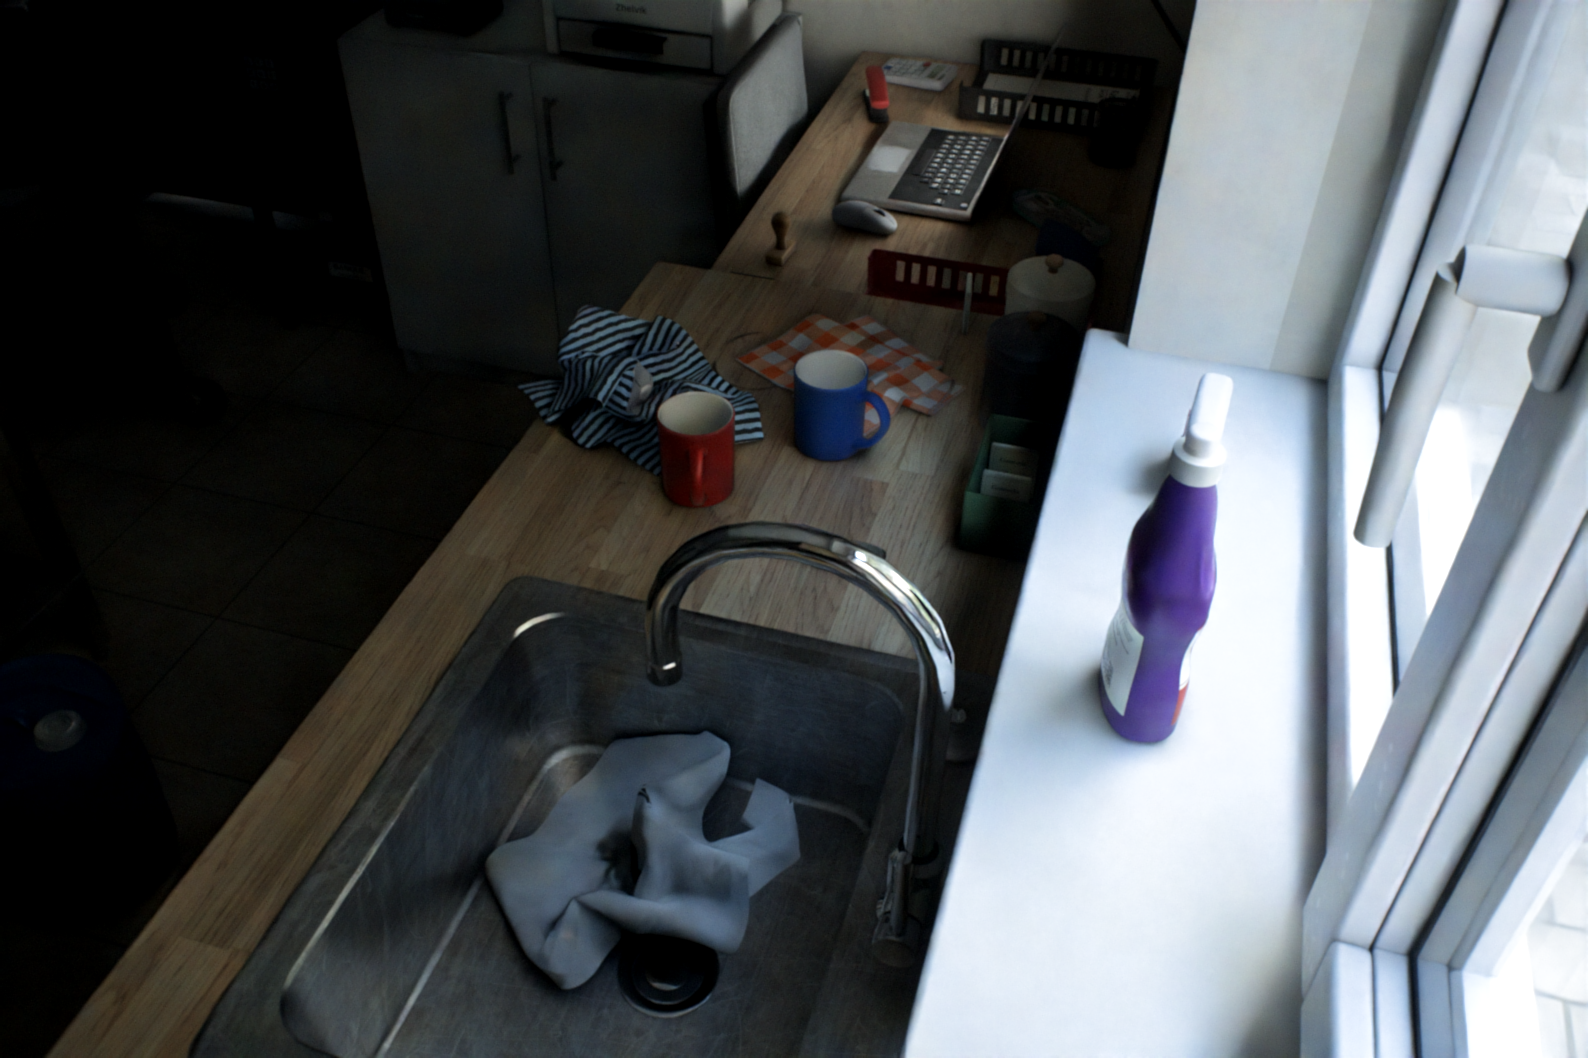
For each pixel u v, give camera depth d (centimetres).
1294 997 75.3
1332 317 118.4
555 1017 116.7
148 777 207.5
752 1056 114.1
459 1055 113.9
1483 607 52.9
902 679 123.6
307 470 295.9
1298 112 108.7
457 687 122.3
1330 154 110.0
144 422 308.9
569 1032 115.6
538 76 264.0
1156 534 81.0
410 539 278.7
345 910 106.0
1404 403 51.0
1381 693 86.0
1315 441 115.0
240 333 337.9
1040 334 146.0
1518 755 56.3
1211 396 104.3
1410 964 65.4
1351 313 115.5
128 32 361.8
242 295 351.9
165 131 378.5
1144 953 77.3
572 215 281.4
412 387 320.6
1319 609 99.2
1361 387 112.3
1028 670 94.2
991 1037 73.3
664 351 157.6
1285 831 83.9
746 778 135.6
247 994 98.9
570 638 131.4
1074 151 249.3
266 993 99.0
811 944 122.3
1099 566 102.6
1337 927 66.5
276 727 239.6
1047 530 105.7
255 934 103.0
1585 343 47.0
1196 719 90.9
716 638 127.4
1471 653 54.2
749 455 149.5
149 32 359.9
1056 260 154.8
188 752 235.1
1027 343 145.0
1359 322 112.5
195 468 296.1
